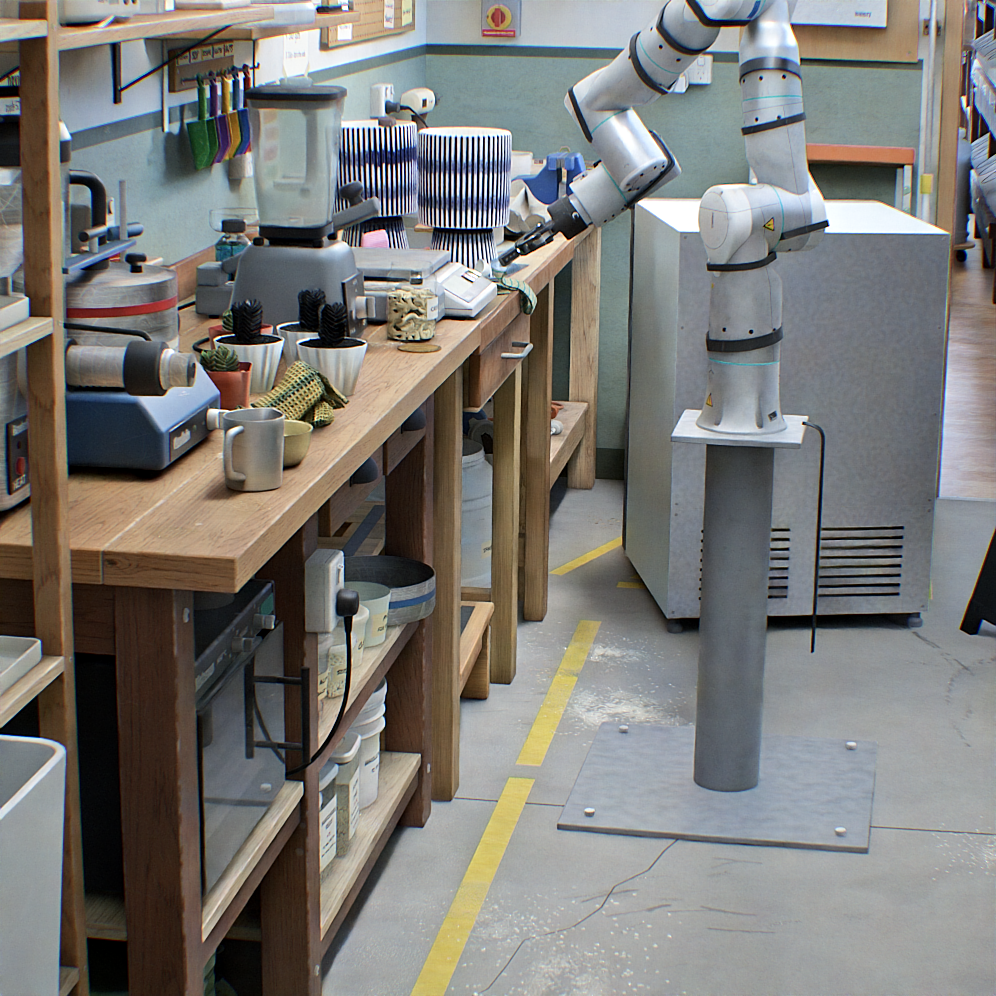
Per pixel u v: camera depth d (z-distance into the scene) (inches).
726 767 161.95
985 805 161.64
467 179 169.26
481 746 172.17
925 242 193.98
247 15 140.79
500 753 170.78
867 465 198.32
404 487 150.50
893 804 161.74
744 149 243.83
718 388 155.83
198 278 149.79
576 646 196.22
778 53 152.87
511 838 154.91
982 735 175.83
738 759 161.86
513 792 163.10
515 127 247.09
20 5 87.33
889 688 186.57
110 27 115.88
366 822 142.85
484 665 181.86
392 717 154.60
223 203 173.17
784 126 153.26
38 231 89.47
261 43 180.94
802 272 193.29
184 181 162.94
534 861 151.15
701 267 192.08
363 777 144.33
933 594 213.13
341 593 119.71
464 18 245.04
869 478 198.64
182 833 98.90
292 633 119.65
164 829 98.84
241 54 175.46
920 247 194.03
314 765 123.06
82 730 103.87
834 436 197.28
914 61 238.09
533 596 202.57
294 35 190.81
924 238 193.88
